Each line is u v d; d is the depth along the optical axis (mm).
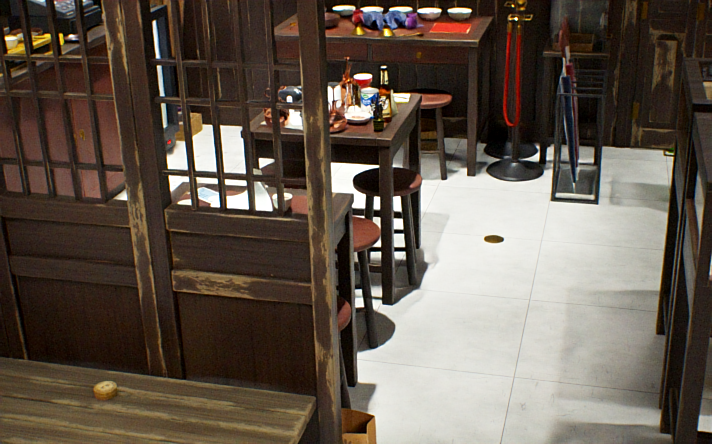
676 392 3075
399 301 4068
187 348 2734
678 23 5371
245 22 6040
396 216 4506
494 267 4332
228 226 2526
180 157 5812
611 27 5479
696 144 2656
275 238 2503
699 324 2448
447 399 3397
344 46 5279
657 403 3333
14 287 2792
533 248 4499
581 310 3948
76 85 4677
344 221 3219
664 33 5411
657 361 3578
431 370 3572
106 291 2730
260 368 2695
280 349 2653
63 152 4623
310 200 2427
